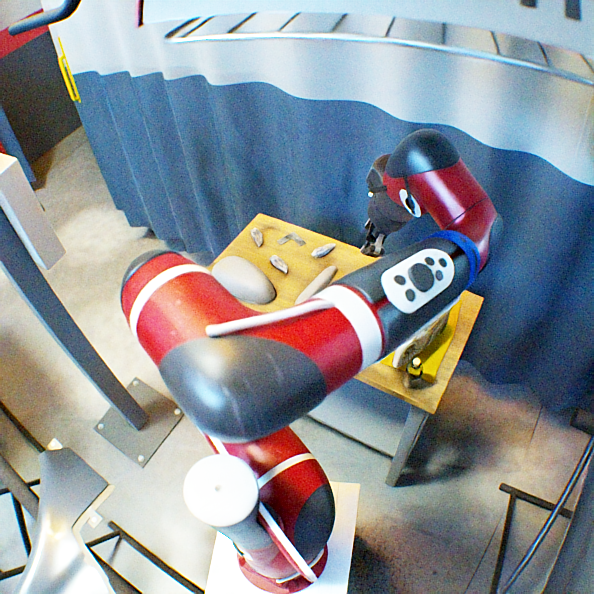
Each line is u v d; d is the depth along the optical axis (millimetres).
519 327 1367
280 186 1626
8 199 876
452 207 569
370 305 426
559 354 1382
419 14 249
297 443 731
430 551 1414
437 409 1769
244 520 443
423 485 1580
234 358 360
